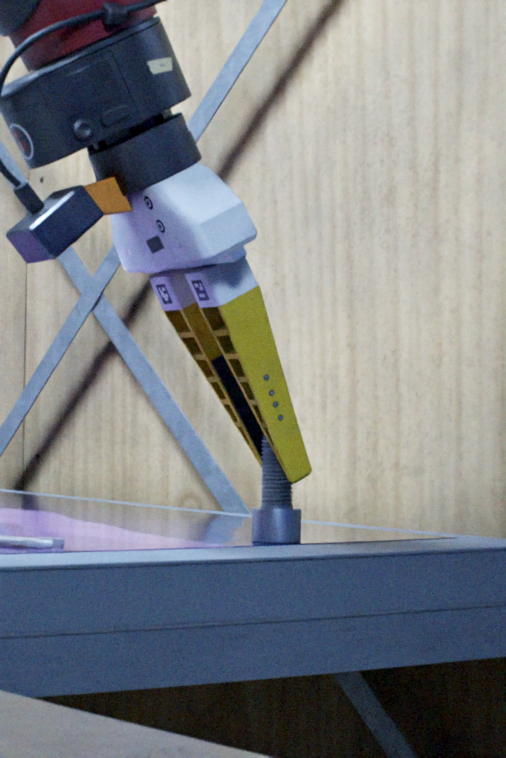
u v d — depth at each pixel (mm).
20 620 894
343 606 1008
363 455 1324
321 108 1376
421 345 1271
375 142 1319
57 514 1326
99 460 1652
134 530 1165
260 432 1090
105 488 1642
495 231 1208
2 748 517
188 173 1017
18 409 1724
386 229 1306
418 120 1278
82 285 1626
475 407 1221
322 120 1375
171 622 944
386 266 1306
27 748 518
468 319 1229
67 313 1710
